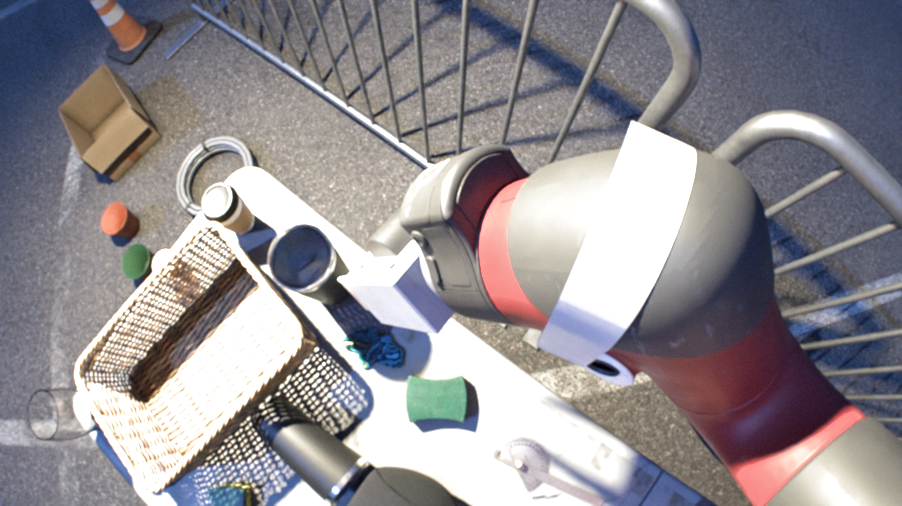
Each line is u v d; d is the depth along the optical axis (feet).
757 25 6.095
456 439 2.103
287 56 5.510
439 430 2.112
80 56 5.573
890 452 0.448
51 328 4.420
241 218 2.147
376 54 5.532
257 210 2.376
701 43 5.857
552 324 0.596
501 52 5.595
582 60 5.617
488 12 5.788
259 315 2.212
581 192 0.563
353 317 2.243
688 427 4.424
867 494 0.421
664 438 4.391
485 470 2.066
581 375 4.560
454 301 0.850
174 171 5.030
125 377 2.031
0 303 4.450
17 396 4.139
